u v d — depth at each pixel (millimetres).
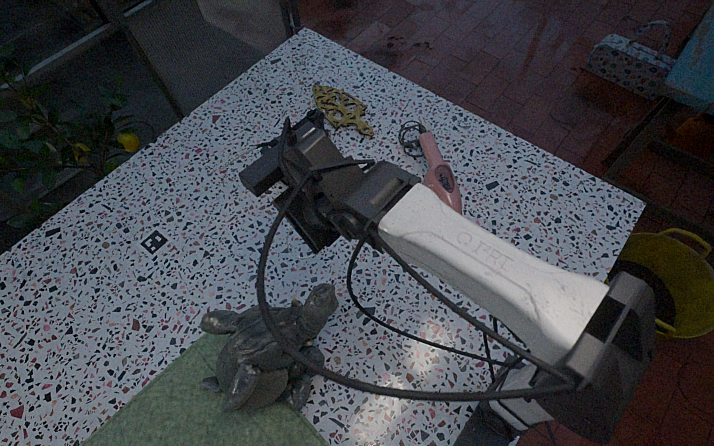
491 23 2450
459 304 735
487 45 2350
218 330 535
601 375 240
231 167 908
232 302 750
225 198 866
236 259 794
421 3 2572
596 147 1955
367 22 2493
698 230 1455
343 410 654
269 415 650
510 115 2075
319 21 2513
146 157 930
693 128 1796
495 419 525
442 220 325
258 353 496
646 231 1723
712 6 1275
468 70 2251
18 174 914
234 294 758
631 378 293
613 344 302
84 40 1220
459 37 2394
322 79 1040
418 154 909
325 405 658
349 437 634
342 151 920
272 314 521
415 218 331
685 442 1335
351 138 939
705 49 1177
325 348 703
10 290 776
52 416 663
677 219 1477
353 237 384
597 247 782
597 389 239
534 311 272
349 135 944
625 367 294
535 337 281
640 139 1409
